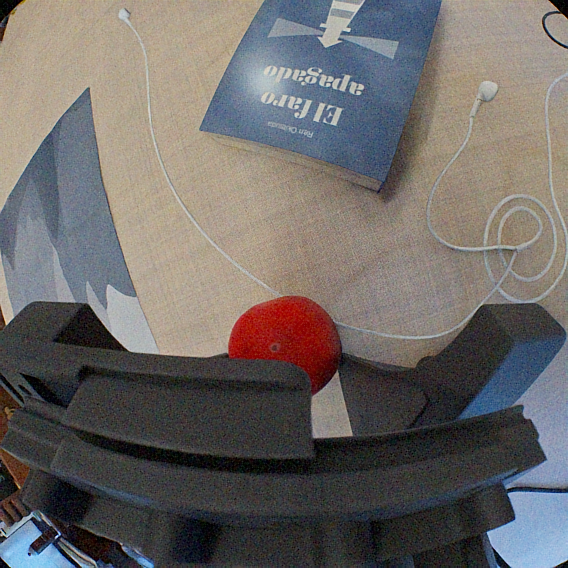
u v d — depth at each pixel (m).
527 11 0.083
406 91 0.111
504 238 0.135
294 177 0.162
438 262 0.149
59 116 0.209
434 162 0.139
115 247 0.206
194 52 0.161
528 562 0.154
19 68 0.231
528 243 0.127
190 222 0.185
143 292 0.206
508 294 0.139
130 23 0.165
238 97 0.133
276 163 0.163
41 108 0.218
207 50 0.158
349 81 0.117
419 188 0.144
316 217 0.163
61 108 0.207
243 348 0.120
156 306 0.205
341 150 0.126
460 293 0.148
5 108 0.251
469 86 0.121
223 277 0.185
